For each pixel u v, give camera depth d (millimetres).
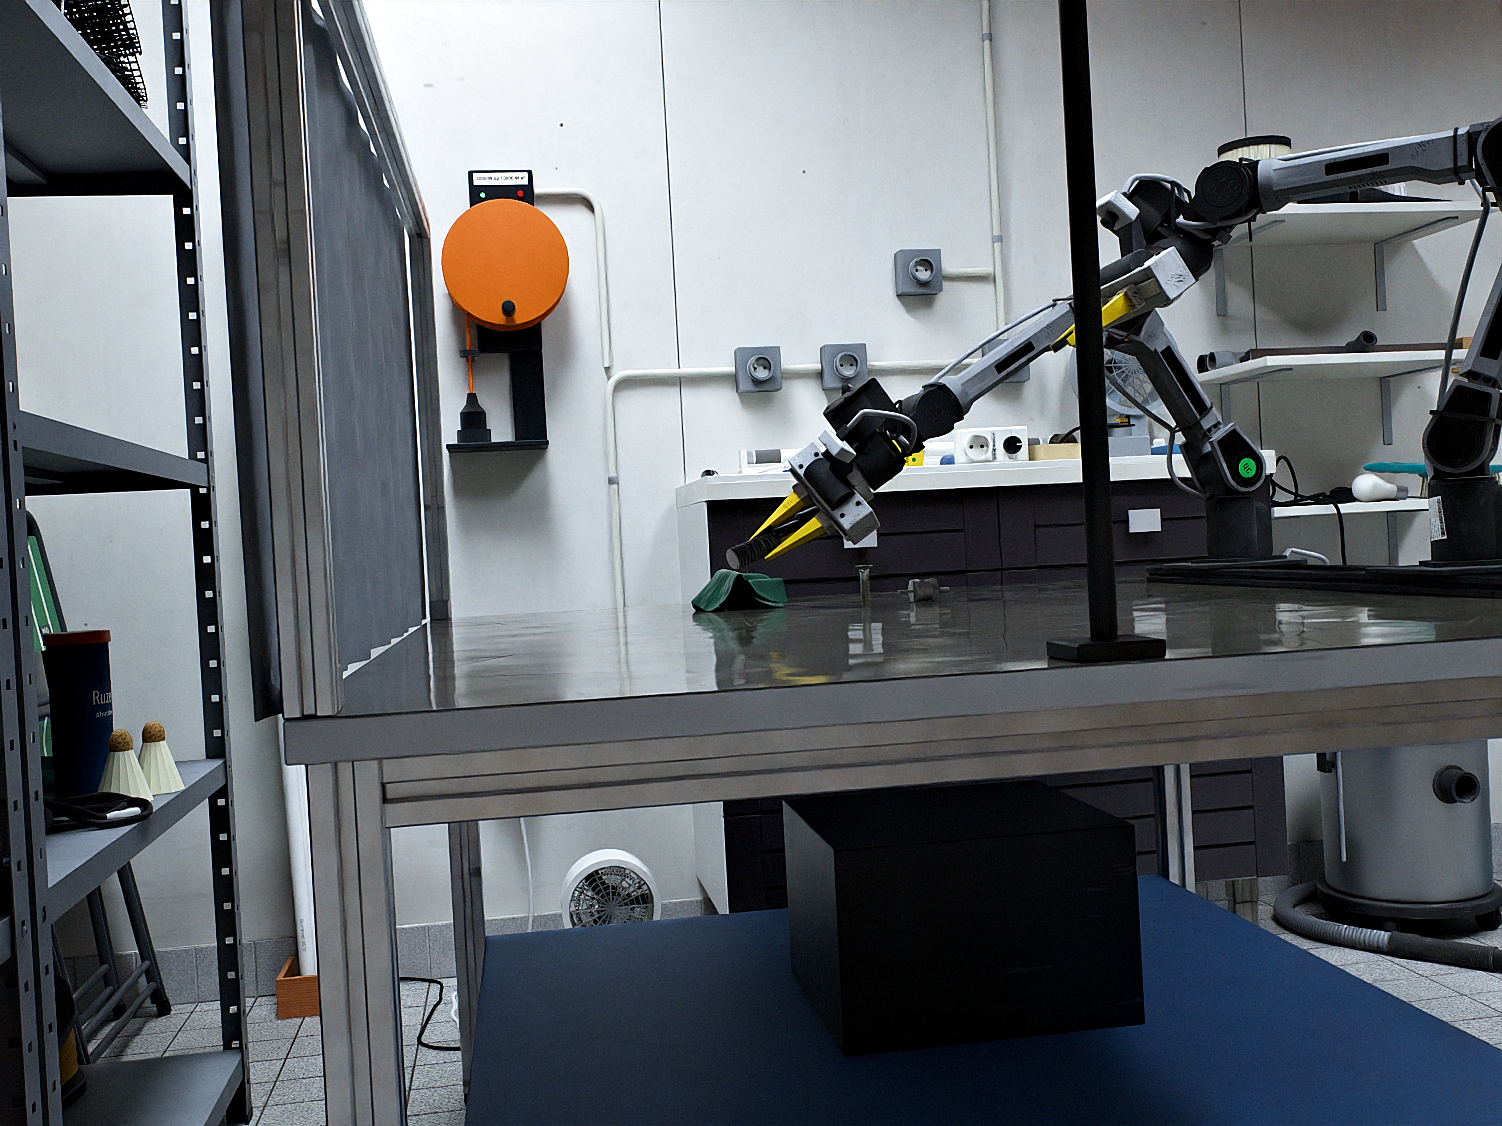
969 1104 1428
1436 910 2637
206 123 2695
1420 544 3101
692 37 2842
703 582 2503
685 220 2841
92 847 1473
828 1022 1658
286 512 855
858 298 2898
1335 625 1135
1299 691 962
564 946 2076
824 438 1751
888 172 2907
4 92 1712
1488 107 3123
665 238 2835
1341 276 3069
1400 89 3089
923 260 2873
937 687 915
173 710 2689
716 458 2853
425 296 2121
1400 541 3094
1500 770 3134
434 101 2762
